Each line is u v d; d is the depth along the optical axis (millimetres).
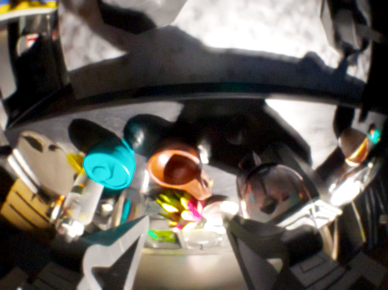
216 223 380
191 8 230
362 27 109
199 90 363
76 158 314
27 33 438
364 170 264
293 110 253
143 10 201
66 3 166
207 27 257
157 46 279
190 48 286
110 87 328
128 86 331
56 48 609
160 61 301
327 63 280
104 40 255
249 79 330
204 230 598
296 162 215
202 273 585
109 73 306
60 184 388
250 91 356
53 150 296
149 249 683
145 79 324
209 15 240
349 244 484
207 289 513
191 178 284
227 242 685
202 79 331
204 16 241
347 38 178
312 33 237
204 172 321
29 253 461
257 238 58
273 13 224
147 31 256
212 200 430
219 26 255
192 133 281
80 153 304
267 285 50
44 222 426
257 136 290
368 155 373
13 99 894
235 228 83
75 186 256
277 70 312
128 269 62
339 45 230
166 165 304
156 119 260
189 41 276
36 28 451
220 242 621
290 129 281
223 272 580
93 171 254
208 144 298
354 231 533
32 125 243
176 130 276
